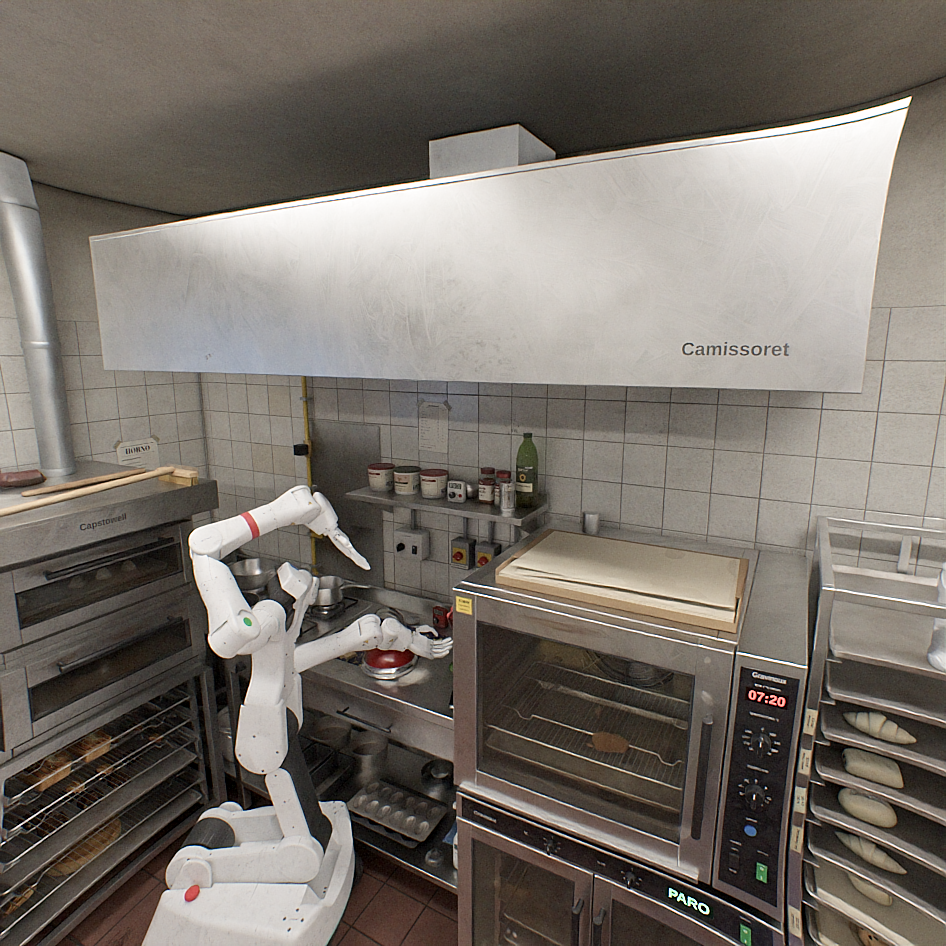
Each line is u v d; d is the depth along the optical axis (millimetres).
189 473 2166
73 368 2587
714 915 1417
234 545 1699
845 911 1348
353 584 2666
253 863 1910
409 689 2099
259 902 1847
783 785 1270
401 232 1305
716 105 1614
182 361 1737
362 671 2215
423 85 1502
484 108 1652
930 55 1460
